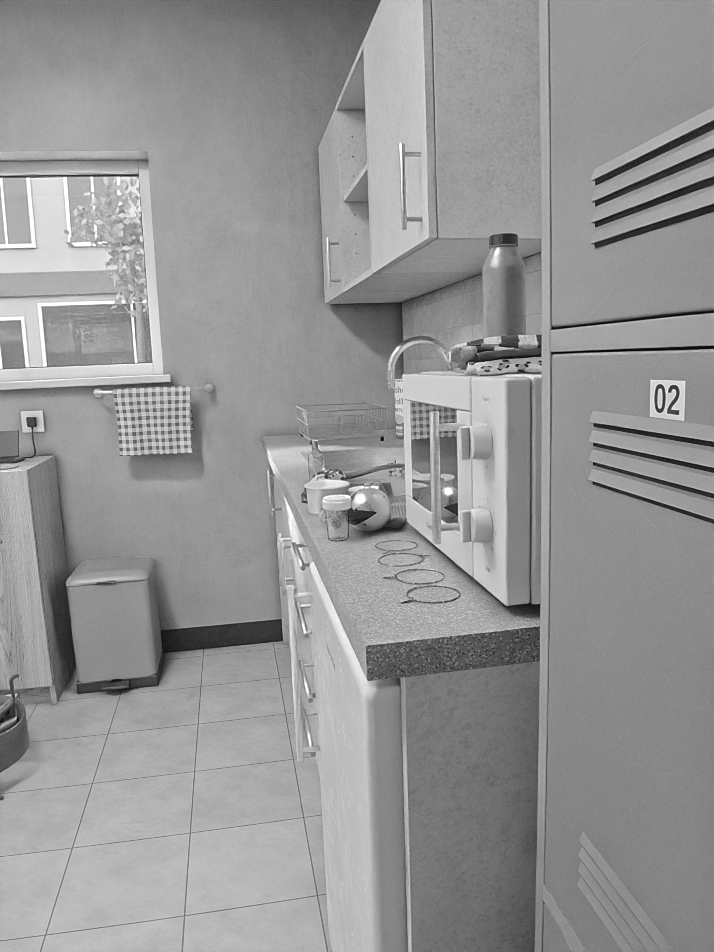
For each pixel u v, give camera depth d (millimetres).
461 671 769
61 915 1569
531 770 805
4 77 2614
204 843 1812
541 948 764
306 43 2792
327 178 2653
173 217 2806
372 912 831
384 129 1725
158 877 1690
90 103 2684
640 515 526
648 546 518
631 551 541
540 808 745
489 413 810
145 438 2826
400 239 1647
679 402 469
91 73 2667
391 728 789
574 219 592
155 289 2953
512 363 860
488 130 1413
